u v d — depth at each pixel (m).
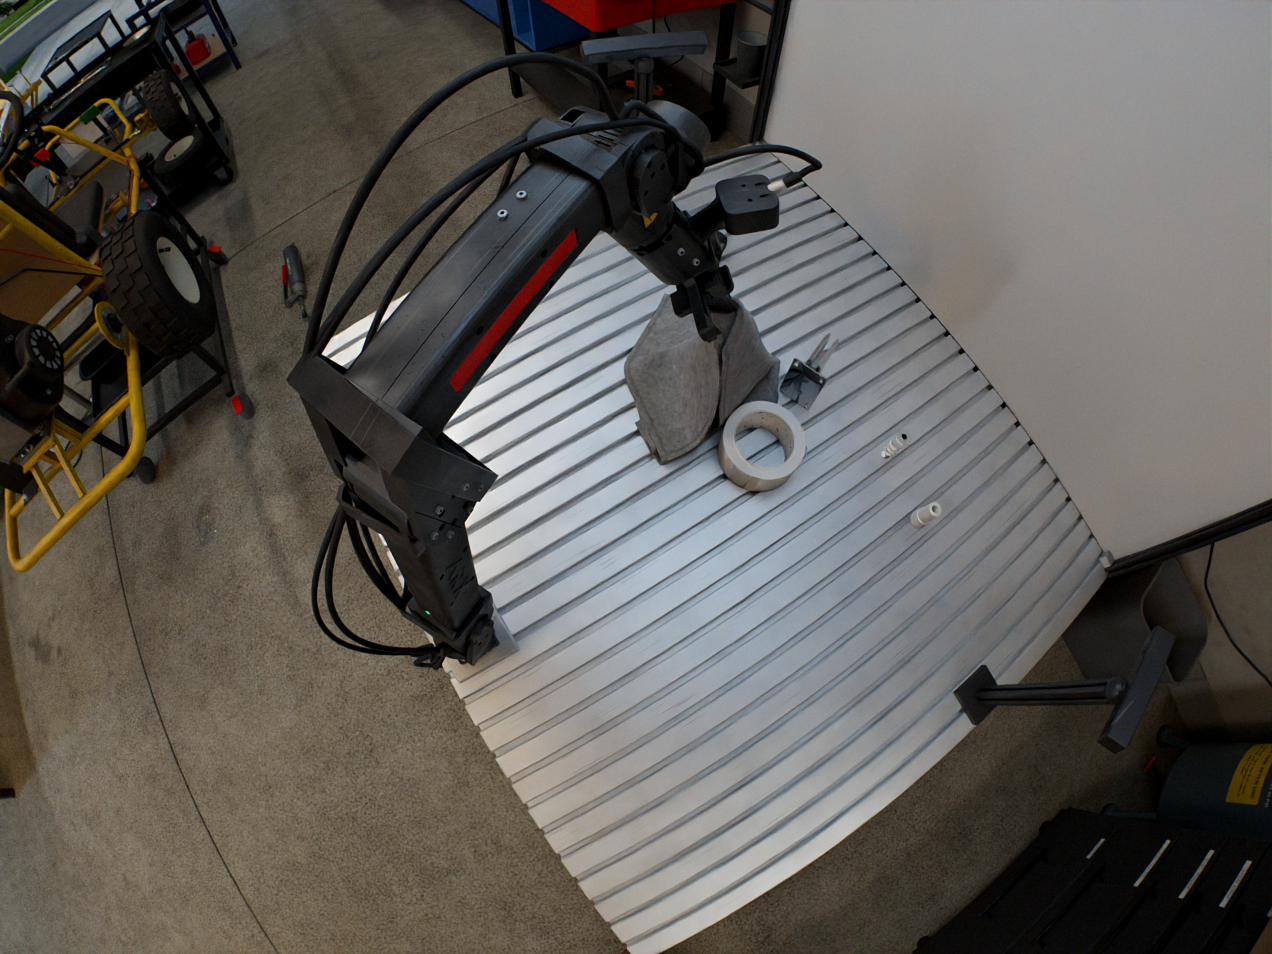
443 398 0.297
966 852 1.123
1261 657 0.830
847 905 1.097
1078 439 0.666
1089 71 0.365
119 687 1.249
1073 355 0.611
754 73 1.194
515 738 0.631
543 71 1.880
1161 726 1.181
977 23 0.446
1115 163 0.407
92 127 1.194
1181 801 0.852
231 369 1.622
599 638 0.672
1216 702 1.022
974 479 0.738
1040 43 0.394
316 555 1.414
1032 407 0.729
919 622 0.672
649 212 0.377
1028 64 0.427
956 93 0.546
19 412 0.621
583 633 0.686
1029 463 0.746
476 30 2.321
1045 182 0.512
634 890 0.565
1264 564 0.786
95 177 1.152
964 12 0.450
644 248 0.442
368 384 0.276
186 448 1.526
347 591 1.382
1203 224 0.341
